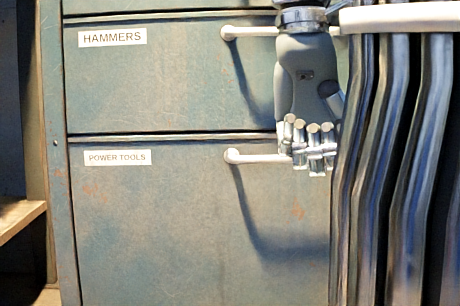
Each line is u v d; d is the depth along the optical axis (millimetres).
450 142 433
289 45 659
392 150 457
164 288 888
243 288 884
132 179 860
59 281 894
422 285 428
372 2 482
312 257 873
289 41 659
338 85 686
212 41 823
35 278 1451
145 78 835
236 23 818
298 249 872
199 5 815
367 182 468
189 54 827
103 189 864
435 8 415
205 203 863
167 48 827
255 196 860
